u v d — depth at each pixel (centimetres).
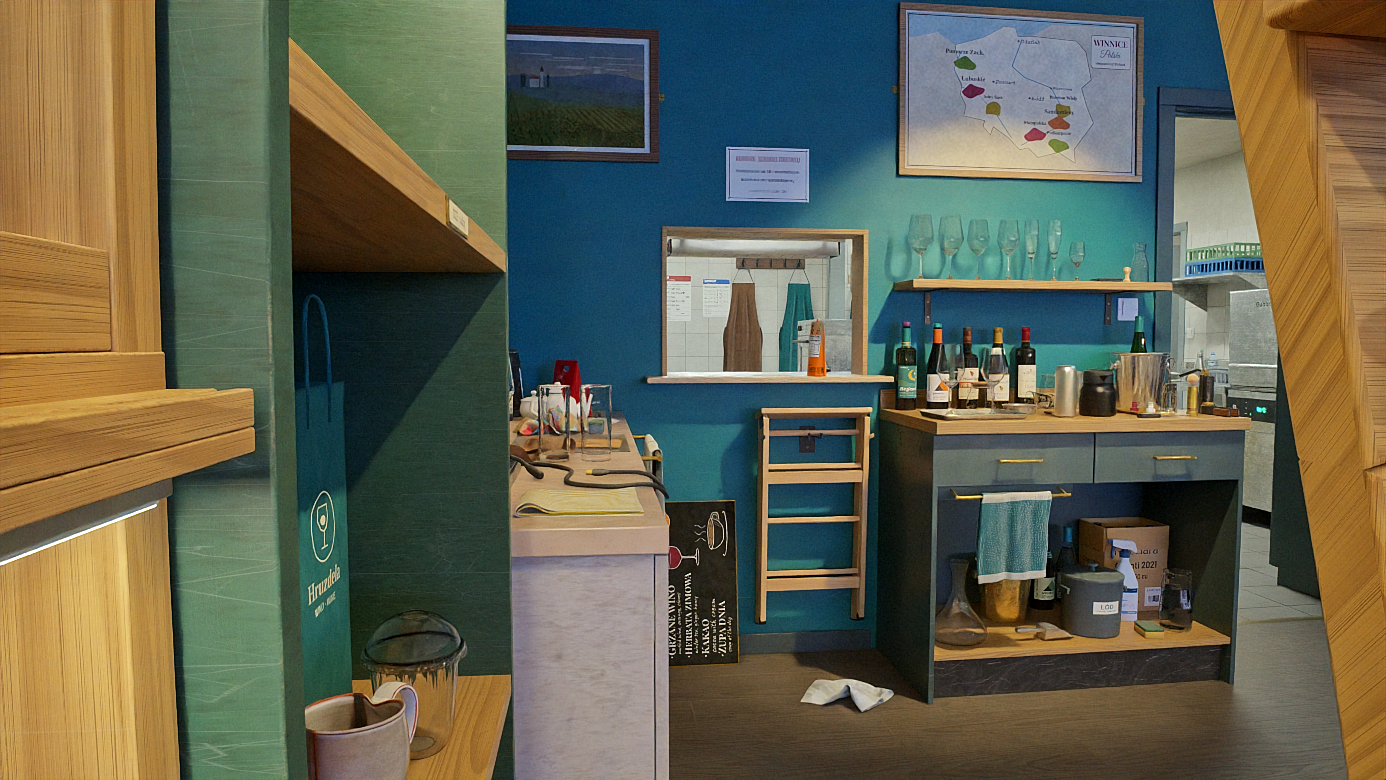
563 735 117.1
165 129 27.2
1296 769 228.6
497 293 103.5
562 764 117.3
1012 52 319.6
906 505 293.8
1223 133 581.7
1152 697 278.1
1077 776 227.6
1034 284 305.5
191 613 28.1
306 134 34.0
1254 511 574.3
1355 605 25.0
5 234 19.4
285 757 28.7
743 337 763.9
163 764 26.3
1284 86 23.1
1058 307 328.0
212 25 27.2
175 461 21.9
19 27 23.2
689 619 309.7
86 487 17.9
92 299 23.0
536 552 114.4
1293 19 21.3
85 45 23.5
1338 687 26.4
